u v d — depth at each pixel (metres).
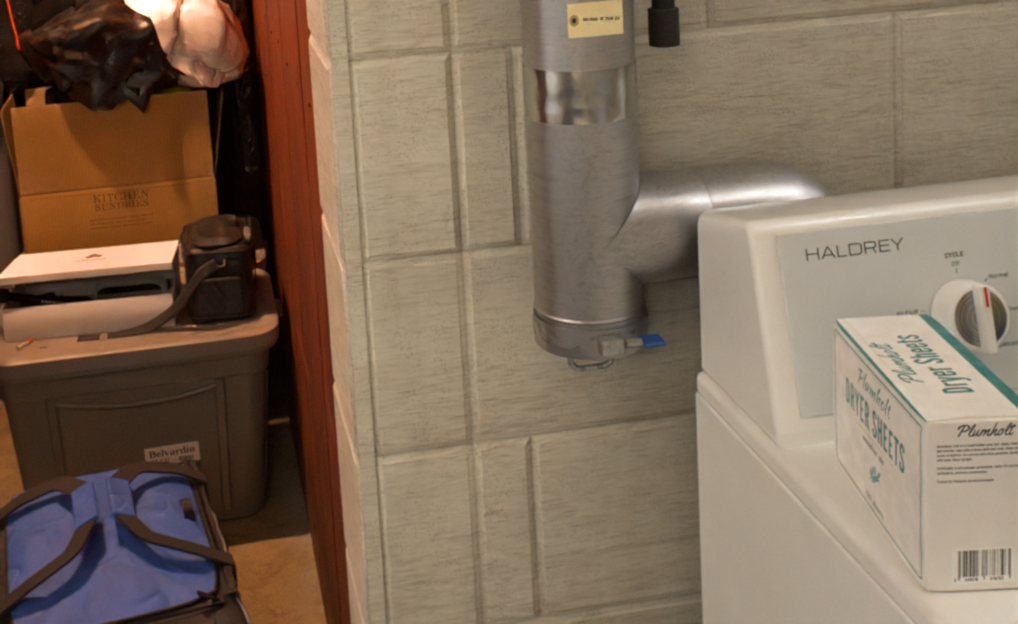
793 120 1.248
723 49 1.228
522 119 1.205
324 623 2.245
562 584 1.272
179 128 2.876
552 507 1.260
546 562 1.266
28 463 2.506
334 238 1.246
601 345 1.103
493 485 1.247
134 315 2.575
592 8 1.077
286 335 2.828
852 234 0.995
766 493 0.988
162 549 1.859
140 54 2.799
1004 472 0.770
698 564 1.294
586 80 1.086
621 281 1.117
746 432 1.017
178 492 2.016
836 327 0.923
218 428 2.547
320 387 1.890
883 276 0.994
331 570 1.985
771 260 0.988
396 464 1.228
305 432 2.397
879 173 1.270
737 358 1.032
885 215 1.007
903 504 0.809
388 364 1.214
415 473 1.232
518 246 1.224
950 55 1.267
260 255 2.967
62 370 2.446
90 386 2.484
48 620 1.723
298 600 2.318
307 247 1.917
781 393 0.973
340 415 1.349
